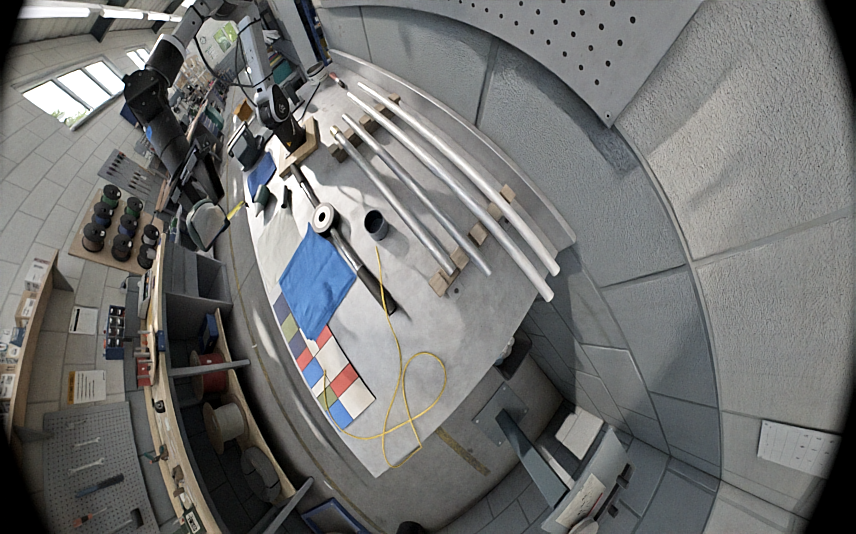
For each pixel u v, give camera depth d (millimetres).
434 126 423
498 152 324
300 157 409
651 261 133
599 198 194
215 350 837
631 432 268
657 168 85
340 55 503
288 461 785
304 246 347
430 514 700
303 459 813
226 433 485
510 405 935
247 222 1410
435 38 250
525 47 148
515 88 216
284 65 1083
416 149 343
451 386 276
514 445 610
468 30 197
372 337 303
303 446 853
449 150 339
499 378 1005
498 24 149
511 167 315
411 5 204
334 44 503
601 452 193
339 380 278
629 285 192
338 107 473
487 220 299
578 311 377
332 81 530
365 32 354
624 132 111
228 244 1358
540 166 273
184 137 89
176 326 510
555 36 109
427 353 291
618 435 337
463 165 330
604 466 172
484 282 321
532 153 271
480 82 260
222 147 2006
